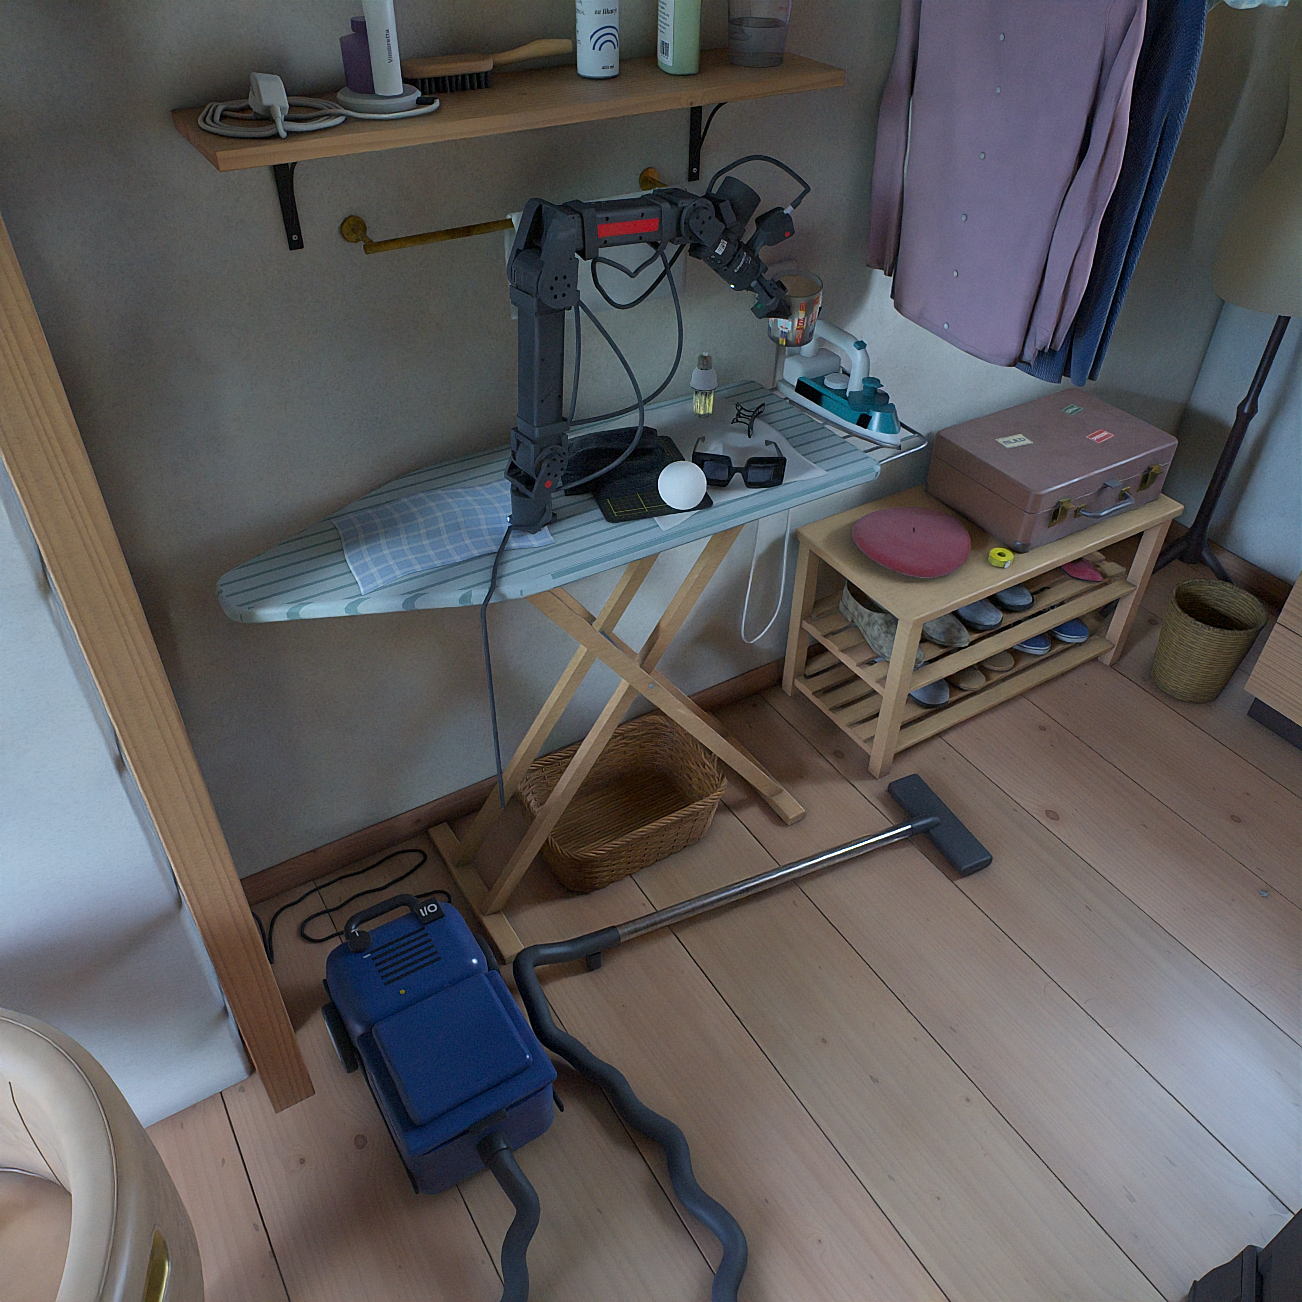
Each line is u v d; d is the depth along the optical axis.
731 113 1.746
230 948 1.476
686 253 1.720
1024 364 1.903
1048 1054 1.922
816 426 1.906
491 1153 1.642
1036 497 2.217
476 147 1.557
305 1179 1.732
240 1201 1.704
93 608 1.101
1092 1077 1.890
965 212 1.771
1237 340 2.824
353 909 2.136
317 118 1.310
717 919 2.133
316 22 1.362
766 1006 1.986
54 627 1.231
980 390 2.482
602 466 1.733
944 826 2.285
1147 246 2.516
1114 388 2.769
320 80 1.401
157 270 1.423
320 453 1.692
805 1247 1.666
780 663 2.643
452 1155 1.640
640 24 1.585
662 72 1.533
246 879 2.103
